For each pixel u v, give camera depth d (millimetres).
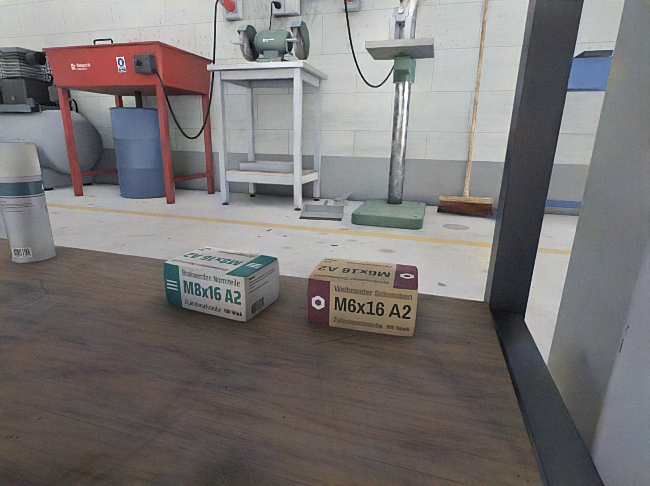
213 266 467
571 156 2274
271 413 303
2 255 676
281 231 1814
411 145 2528
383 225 1933
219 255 510
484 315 481
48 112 2852
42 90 2979
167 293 490
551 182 2340
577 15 426
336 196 2774
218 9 2675
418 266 1352
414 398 324
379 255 1471
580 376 473
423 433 286
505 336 466
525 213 494
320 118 2558
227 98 2828
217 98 2299
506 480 248
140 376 346
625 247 397
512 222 502
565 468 279
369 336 424
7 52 2834
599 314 440
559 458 287
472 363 377
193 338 413
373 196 2692
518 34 2195
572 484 266
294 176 2282
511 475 251
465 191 2252
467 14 2243
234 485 240
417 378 351
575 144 2252
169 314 467
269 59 2327
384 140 2571
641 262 366
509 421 300
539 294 1125
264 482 243
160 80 2212
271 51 2346
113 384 334
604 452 420
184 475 246
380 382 345
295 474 249
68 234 1684
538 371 396
